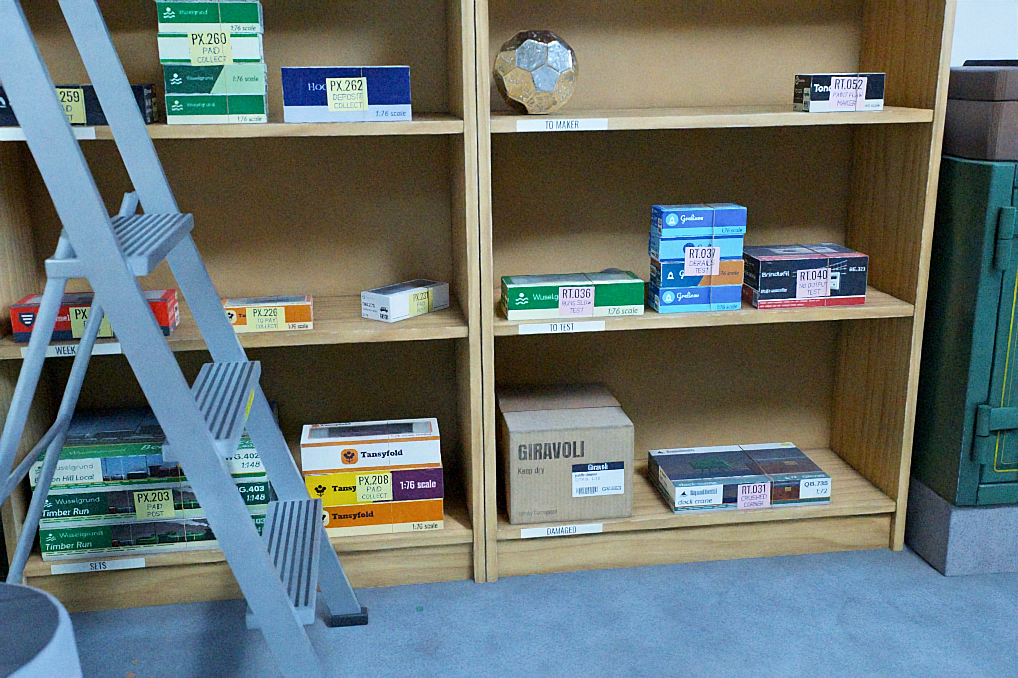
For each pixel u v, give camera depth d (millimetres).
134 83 1867
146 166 1523
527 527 1888
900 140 1900
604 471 1890
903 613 1783
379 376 2072
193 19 1605
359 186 1969
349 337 1747
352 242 1995
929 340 1912
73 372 1563
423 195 1990
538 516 1898
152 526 1796
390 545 1857
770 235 2110
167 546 1809
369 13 1892
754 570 1934
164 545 1807
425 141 1965
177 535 1806
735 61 2008
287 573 1445
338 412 2079
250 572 1304
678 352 2149
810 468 2000
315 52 1896
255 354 2025
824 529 1986
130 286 1192
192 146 1908
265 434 1654
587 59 1968
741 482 1937
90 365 1986
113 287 1190
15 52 1113
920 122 1831
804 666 1632
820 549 1996
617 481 1898
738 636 1716
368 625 1761
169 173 1915
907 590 1859
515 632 1734
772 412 2215
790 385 2204
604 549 1931
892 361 1966
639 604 1818
